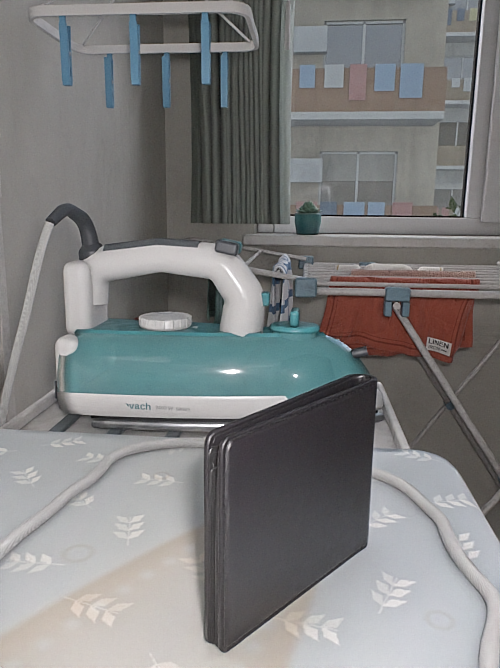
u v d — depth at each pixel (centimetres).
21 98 81.8
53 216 47.5
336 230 174.4
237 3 71.7
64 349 50.4
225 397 49.8
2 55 76.4
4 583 27.0
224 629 22.6
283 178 156.9
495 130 162.1
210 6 71.7
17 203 81.6
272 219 159.5
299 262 159.7
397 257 164.8
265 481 22.9
